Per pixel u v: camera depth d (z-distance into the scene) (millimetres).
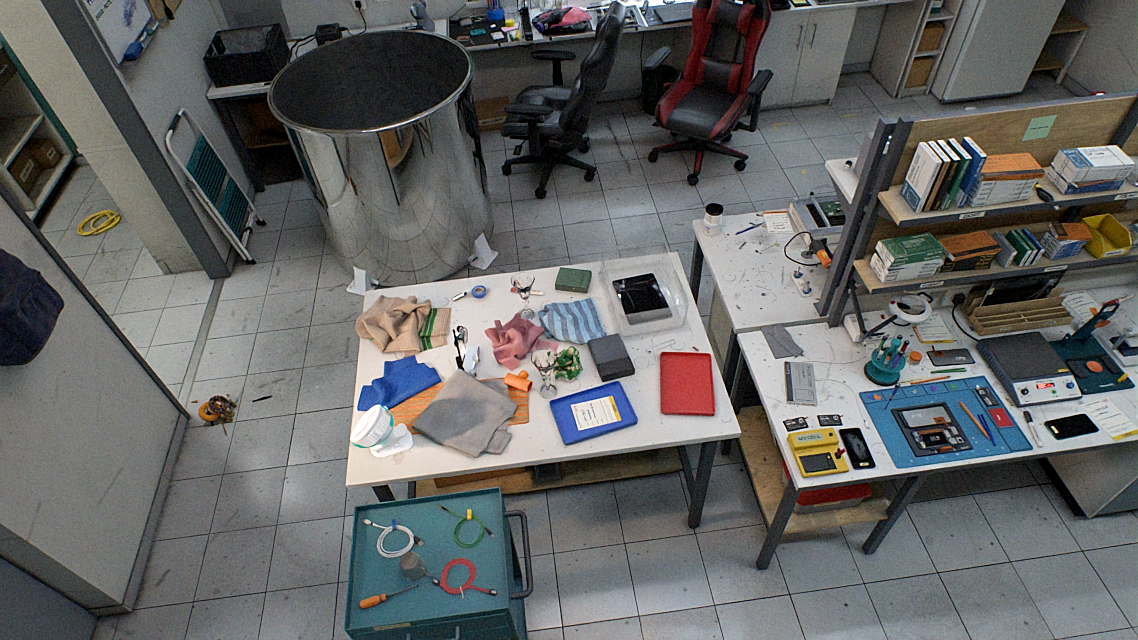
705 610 2619
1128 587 2568
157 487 3060
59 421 2496
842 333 2487
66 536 2454
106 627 2720
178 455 3253
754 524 2839
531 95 4275
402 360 2507
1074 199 1962
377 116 4128
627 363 2384
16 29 3011
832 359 2411
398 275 3807
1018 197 1971
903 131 1889
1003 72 4639
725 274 2729
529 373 2432
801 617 2578
